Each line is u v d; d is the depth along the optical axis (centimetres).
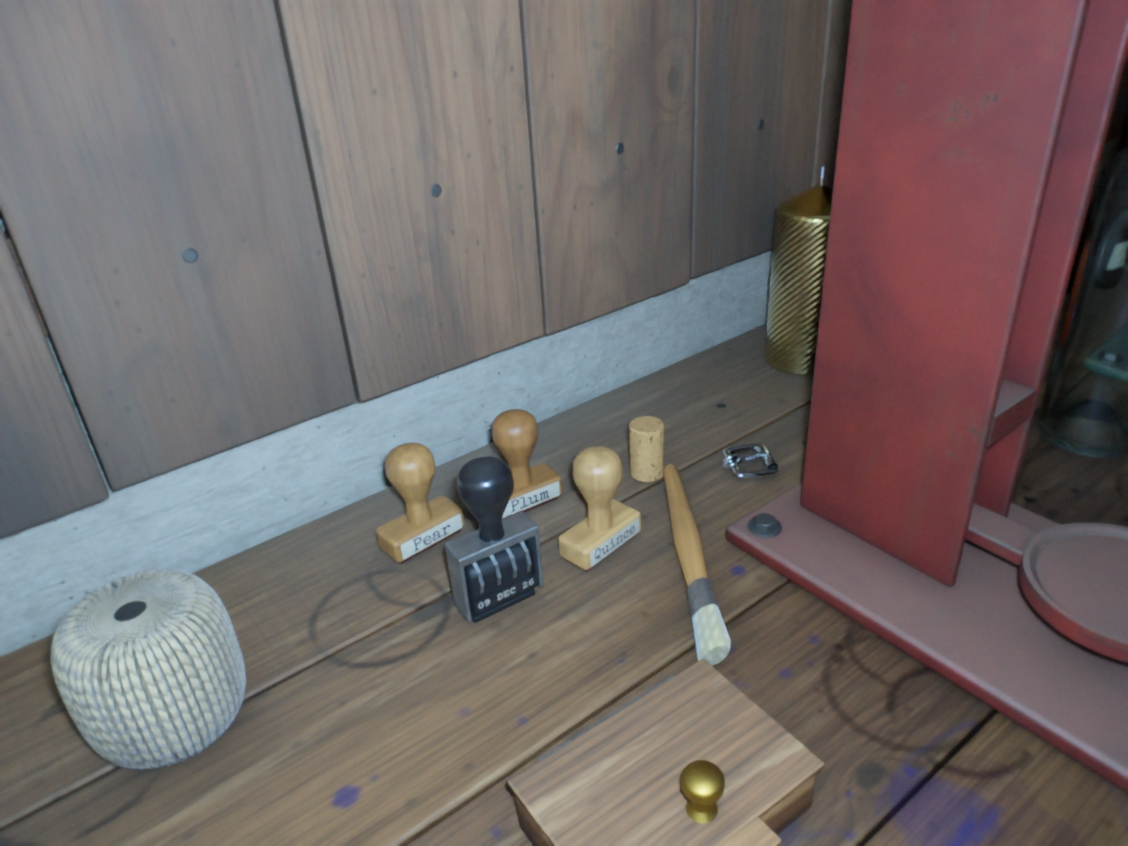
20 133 36.8
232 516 54.2
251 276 45.4
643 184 60.4
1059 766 37.3
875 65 38.5
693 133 61.9
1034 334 41.7
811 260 65.0
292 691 43.4
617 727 36.8
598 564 50.7
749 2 60.3
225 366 46.3
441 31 46.9
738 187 66.8
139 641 36.7
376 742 40.4
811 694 41.5
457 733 40.6
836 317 45.2
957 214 37.9
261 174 43.7
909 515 46.0
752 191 68.0
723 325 78.0
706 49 59.4
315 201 46.1
